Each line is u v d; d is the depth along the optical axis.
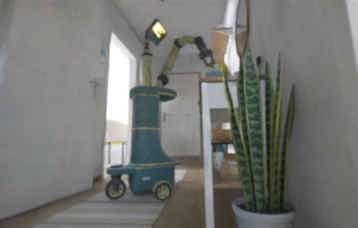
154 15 3.029
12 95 1.174
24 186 1.215
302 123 0.703
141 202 1.348
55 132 1.452
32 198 1.260
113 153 3.818
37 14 1.359
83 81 1.765
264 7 1.078
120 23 2.942
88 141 1.788
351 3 0.451
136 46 3.623
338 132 0.514
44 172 1.350
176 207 1.245
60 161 1.482
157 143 1.502
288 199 0.847
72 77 1.640
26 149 1.239
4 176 1.111
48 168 1.382
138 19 3.121
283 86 0.859
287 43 0.803
